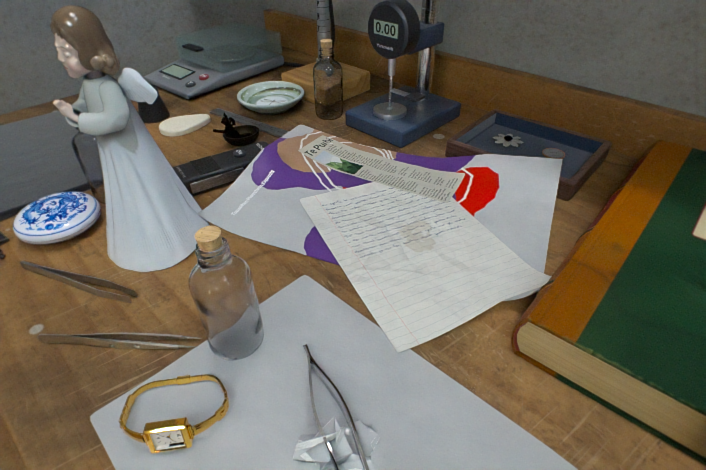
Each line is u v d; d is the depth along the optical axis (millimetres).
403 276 374
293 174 495
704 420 244
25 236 398
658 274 318
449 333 330
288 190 477
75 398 293
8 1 620
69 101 686
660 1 460
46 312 352
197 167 479
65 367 312
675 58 473
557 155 519
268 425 275
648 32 479
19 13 634
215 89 716
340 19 778
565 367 292
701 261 328
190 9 801
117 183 361
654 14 468
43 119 614
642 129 506
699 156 448
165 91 712
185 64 744
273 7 888
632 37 491
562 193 457
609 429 272
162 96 696
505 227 426
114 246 388
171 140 579
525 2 552
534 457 258
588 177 486
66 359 317
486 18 596
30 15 643
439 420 276
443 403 285
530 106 586
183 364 311
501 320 339
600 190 474
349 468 251
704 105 474
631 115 507
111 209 377
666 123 487
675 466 254
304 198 463
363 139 573
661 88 494
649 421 268
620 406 277
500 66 605
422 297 356
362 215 444
